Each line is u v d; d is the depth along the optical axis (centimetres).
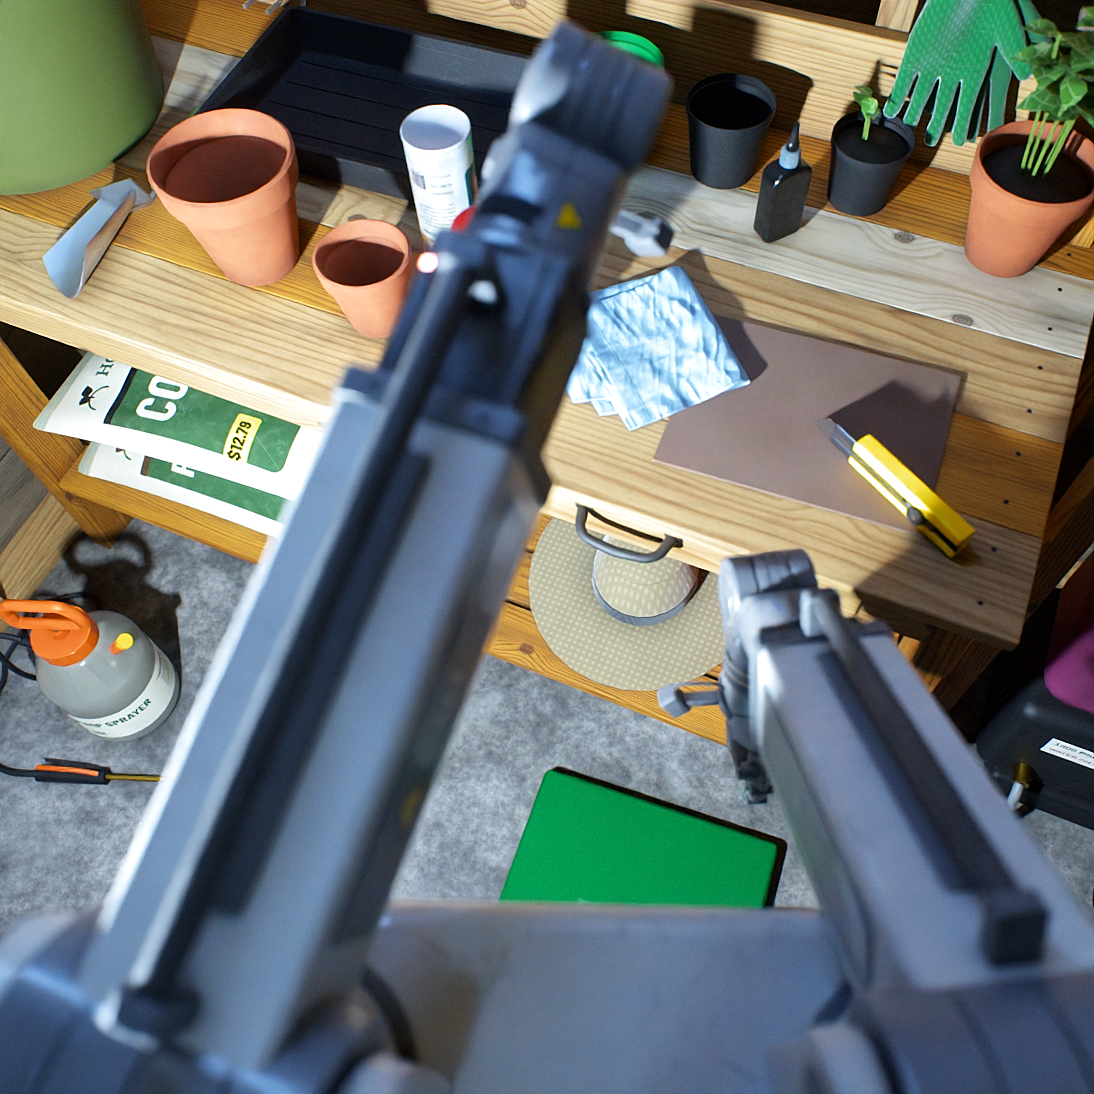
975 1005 38.0
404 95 127.8
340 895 38.2
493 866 164.7
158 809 39.3
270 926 37.6
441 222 100.6
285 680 37.1
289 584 41.2
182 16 137.9
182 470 171.2
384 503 41.4
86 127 117.4
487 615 45.3
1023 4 98.0
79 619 150.5
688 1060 51.9
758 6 112.3
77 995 37.7
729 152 112.7
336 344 108.1
